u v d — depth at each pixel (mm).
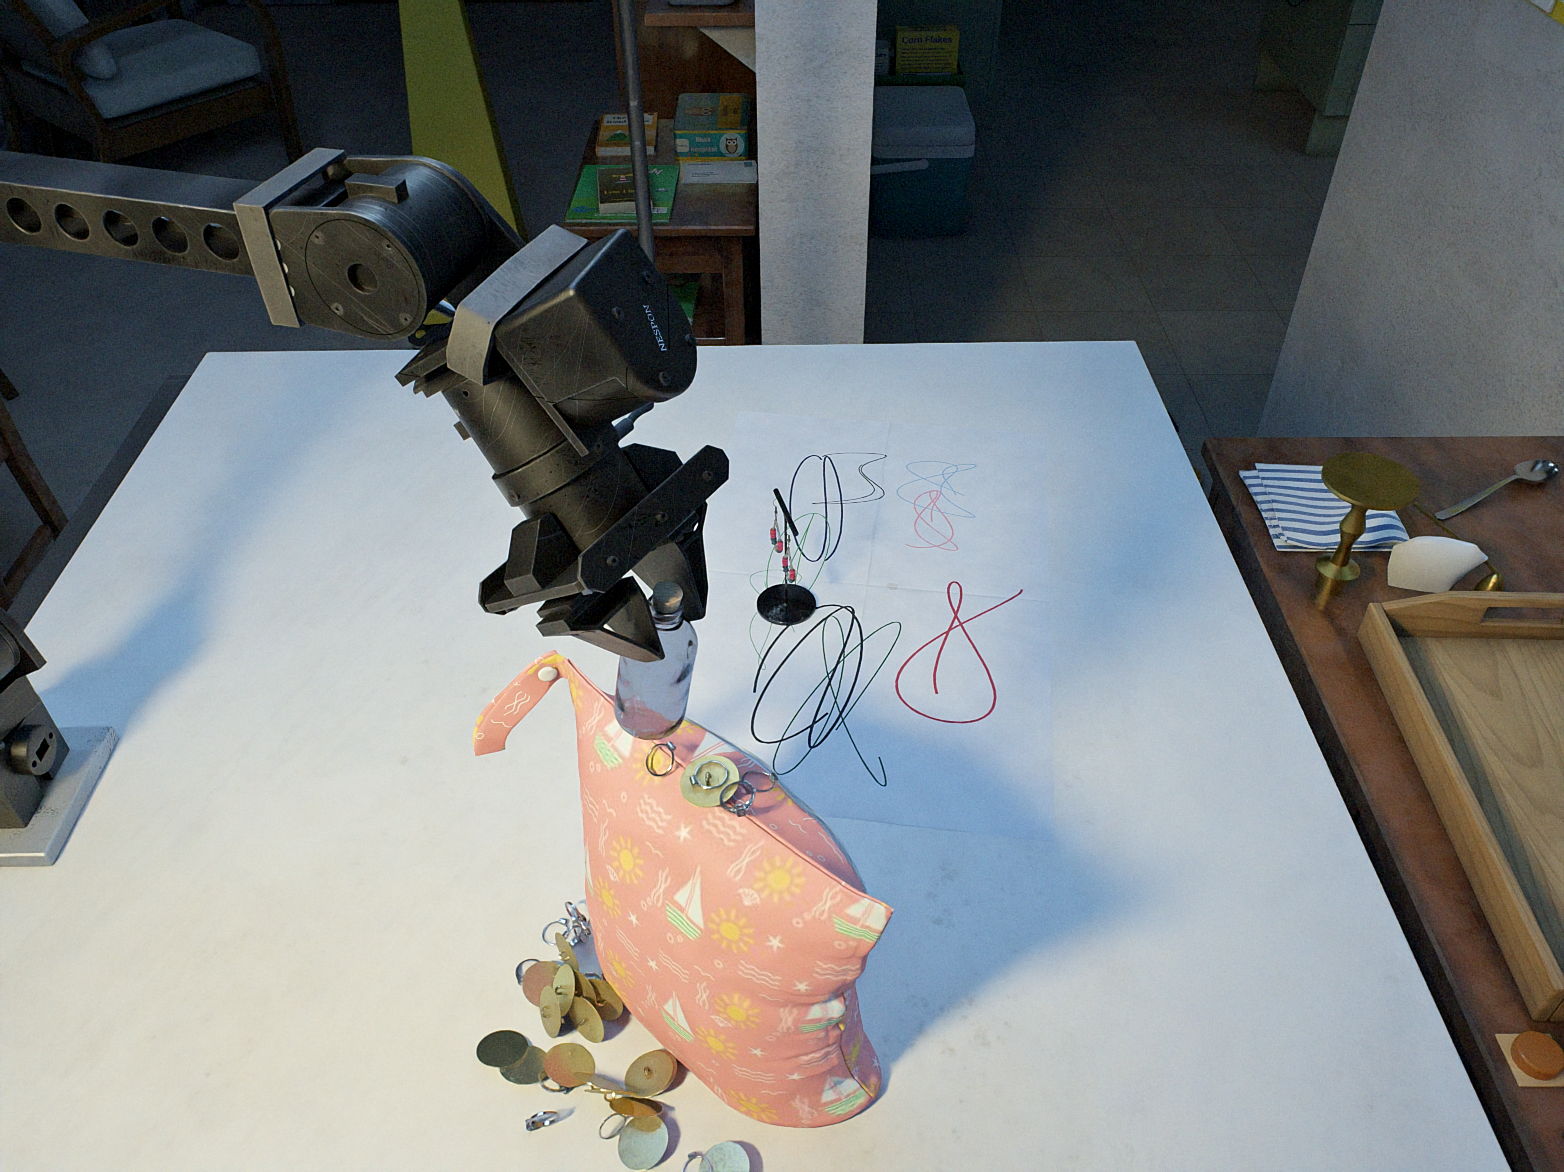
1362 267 2133
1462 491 1417
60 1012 878
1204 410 2998
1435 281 1893
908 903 943
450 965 905
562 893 951
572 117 4476
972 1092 830
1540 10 1626
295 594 1217
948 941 918
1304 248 3653
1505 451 1476
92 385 3110
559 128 4396
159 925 932
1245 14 5349
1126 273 3539
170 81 3674
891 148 3542
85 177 575
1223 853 977
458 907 942
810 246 2071
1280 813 1006
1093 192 3960
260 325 3337
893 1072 841
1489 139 1745
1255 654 1146
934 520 1300
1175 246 3667
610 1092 814
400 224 518
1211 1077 837
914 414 1454
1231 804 1013
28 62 3739
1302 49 4198
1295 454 1474
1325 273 2280
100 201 562
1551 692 1163
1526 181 1658
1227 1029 863
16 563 2270
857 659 1143
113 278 3547
